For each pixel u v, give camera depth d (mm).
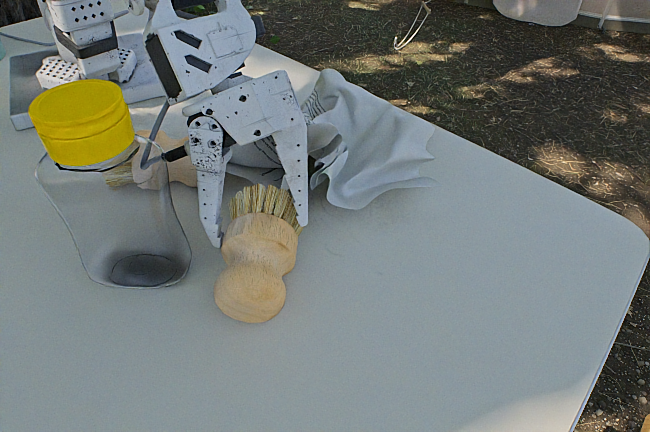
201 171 259
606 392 930
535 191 376
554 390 239
